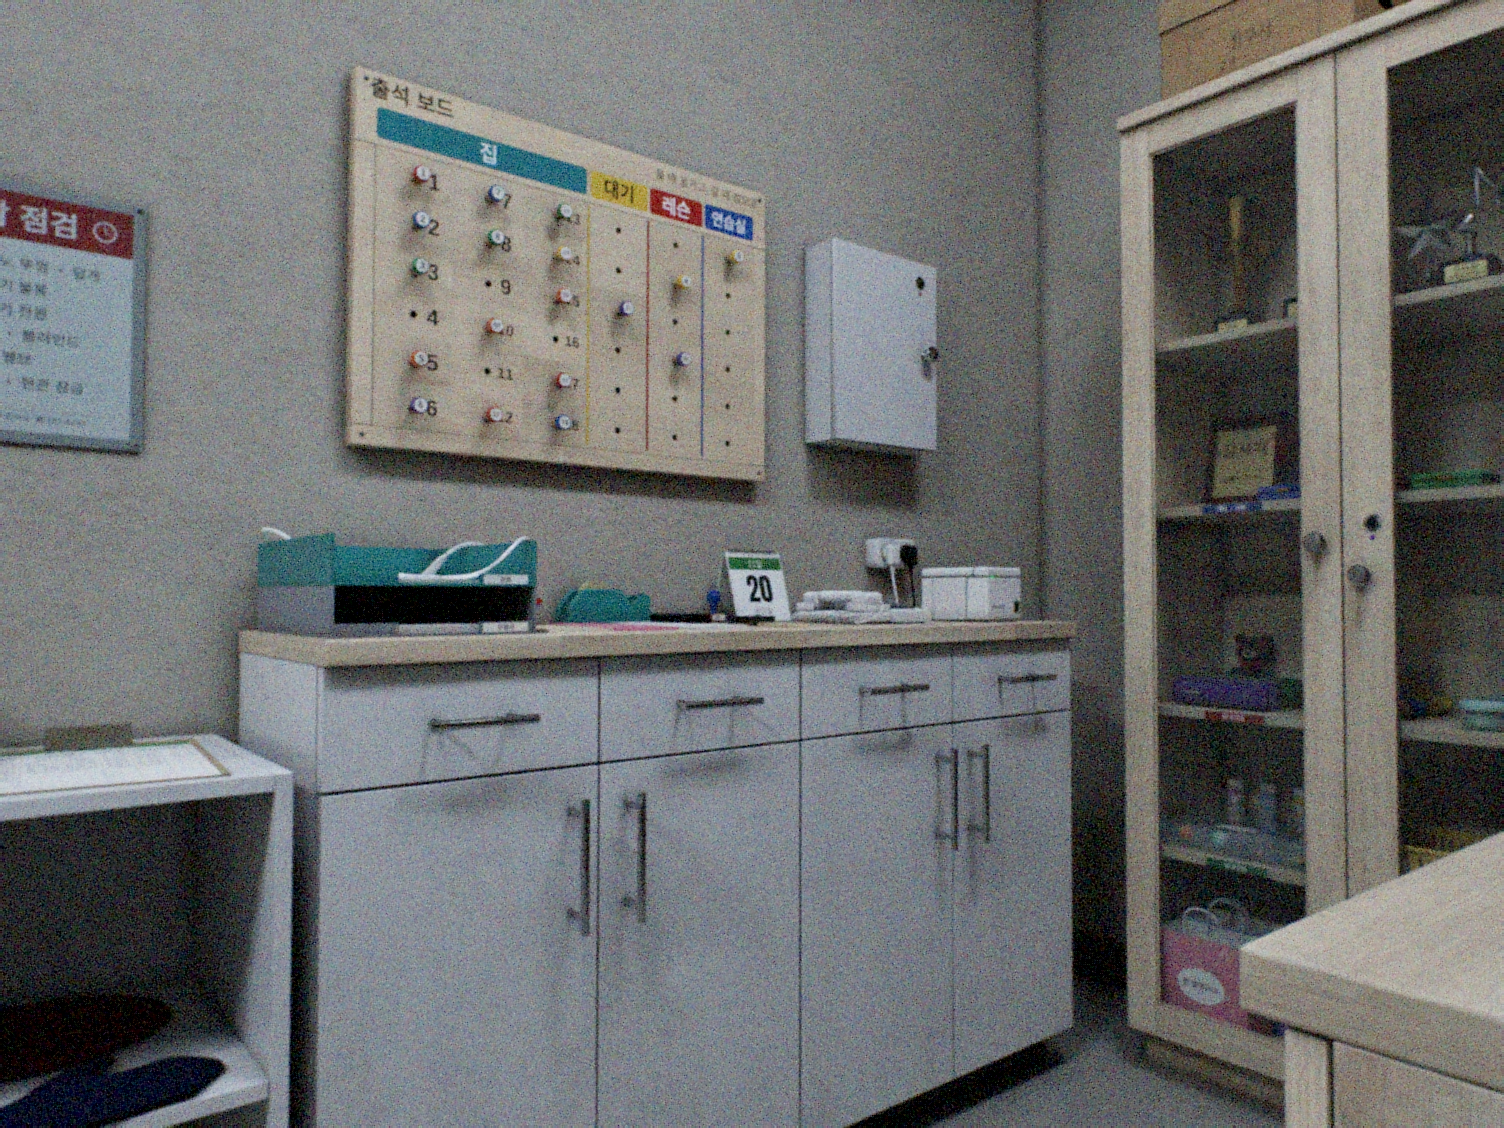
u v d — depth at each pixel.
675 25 1.921
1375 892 0.519
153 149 1.379
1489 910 0.489
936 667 1.760
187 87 1.407
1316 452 1.737
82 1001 1.250
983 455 2.459
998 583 1.983
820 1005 1.578
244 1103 1.065
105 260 1.338
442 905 1.209
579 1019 1.319
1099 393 2.477
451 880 1.217
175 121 1.397
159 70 1.386
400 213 1.555
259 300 1.458
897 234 2.287
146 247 1.372
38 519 1.291
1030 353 2.583
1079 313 2.525
